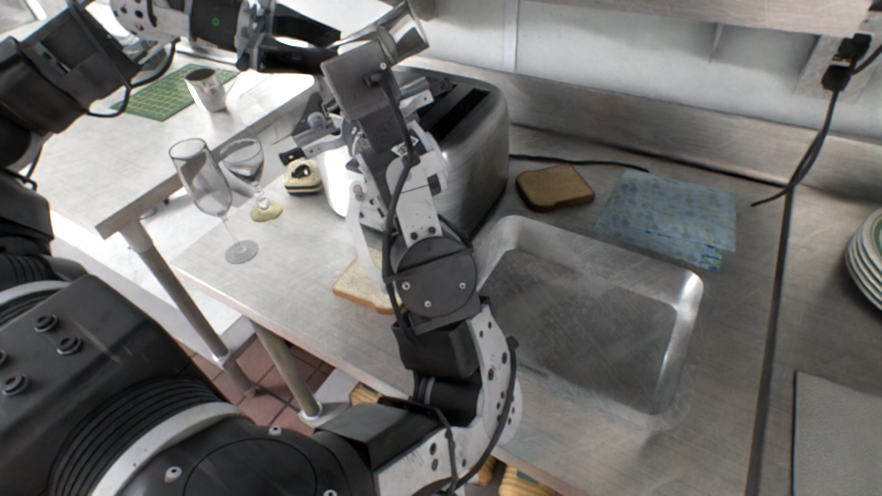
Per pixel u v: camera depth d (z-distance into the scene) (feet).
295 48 1.598
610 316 2.171
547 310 2.222
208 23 1.578
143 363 0.922
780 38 2.404
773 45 2.438
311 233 2.741
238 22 1.594
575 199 2.717
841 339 2.005
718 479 1.656
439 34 3.440
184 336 4.885
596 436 1.793
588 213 2.685
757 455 1.735
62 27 1.455
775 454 1.700
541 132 3.320
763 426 1.785
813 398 1.812
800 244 2.401
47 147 3.826
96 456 0.811
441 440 1.106
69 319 0.947
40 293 1.125
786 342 2.014
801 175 2.290
